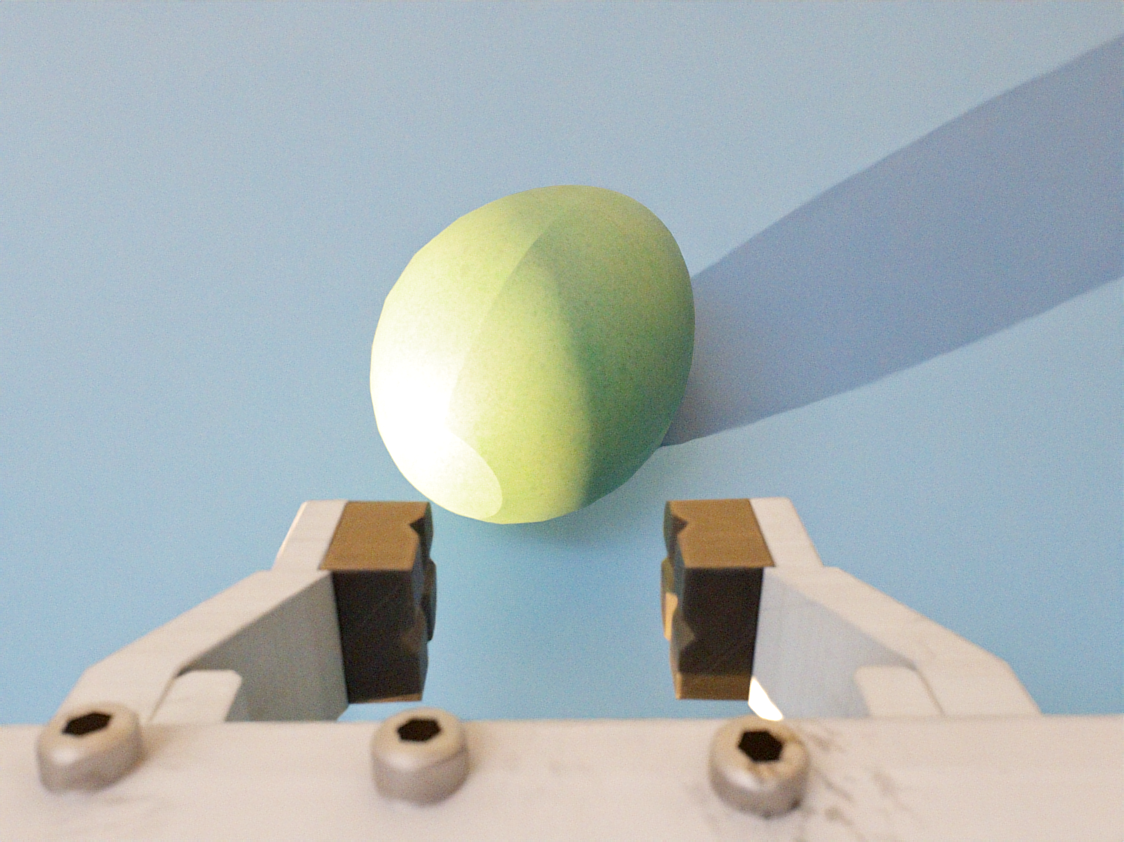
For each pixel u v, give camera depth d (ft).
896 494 0.632
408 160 0.859
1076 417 0.661
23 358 0.741
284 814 0.180
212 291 0.774
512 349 0.489
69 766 0.182
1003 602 0.584
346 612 0.318
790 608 0.304
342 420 0.691
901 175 0.815
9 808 0.181
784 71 0.909
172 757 0.195
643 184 0.824
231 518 0.646
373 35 0.978
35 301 0.777
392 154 0.865
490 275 0.502
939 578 0.596
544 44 0.954
